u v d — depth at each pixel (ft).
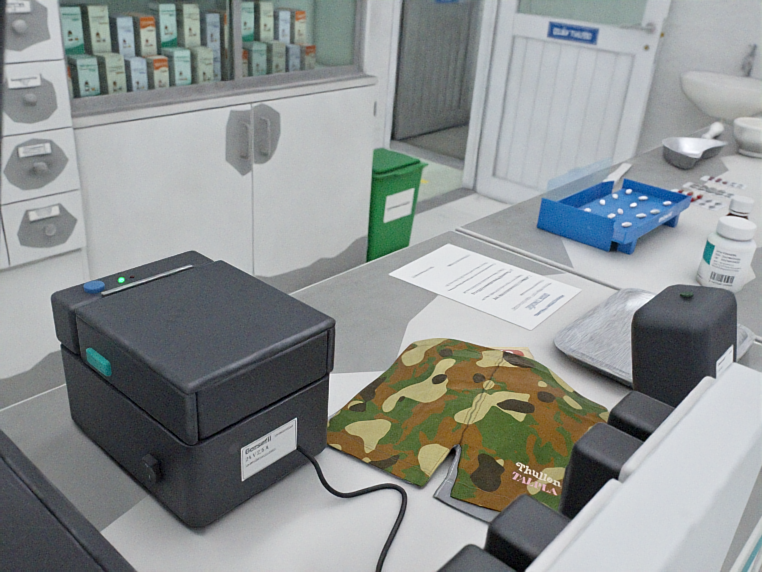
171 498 1.730
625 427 1.376
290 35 8.327
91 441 2.005
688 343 1.790
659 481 1.073
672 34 11.405
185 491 1.668
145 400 1.665
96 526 1.730
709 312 1.814
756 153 5.333
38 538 1.271
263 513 1.804
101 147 6.330
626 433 1.378
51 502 1.350
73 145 5.953
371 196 9.741
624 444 1.290
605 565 0.920
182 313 1.793
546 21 11.677
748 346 2.610
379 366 2.447
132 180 6.676
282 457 1.852
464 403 2.105
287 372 1.747
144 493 1.839
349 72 8.703
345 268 9.532
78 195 6.140
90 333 1.765
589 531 0.972
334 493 1.842
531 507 1.131
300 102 7.908
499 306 2.899
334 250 9.231
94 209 6.487
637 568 0.919
